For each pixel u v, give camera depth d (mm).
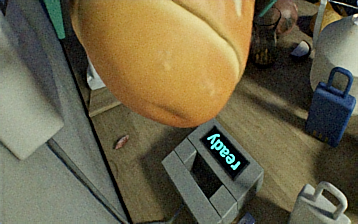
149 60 51
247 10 61
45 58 160
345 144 321
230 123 397
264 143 358
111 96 506
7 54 93
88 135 408
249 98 418
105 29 50
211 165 312
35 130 116
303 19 513
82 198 199
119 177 389
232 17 55
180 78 54
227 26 54
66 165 201
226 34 55
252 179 286
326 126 311
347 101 272
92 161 326
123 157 412
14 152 114
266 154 346
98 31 51
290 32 497
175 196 344
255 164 296
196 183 303
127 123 459
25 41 122
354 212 267
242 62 64
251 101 413
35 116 113
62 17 51
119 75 54
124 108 488
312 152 328
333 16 437
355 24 275
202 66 54
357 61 272
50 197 137
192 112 62
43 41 416
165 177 368
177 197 343
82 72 618
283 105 390
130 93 57
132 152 414
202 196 290
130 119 464
